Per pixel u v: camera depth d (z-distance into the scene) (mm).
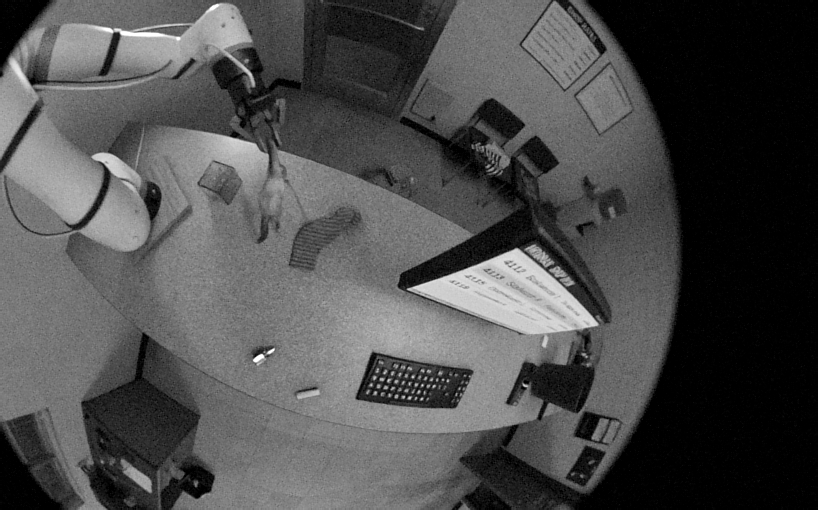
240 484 1030
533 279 170
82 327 592
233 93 318
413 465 1153
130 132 579
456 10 518
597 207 760
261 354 449
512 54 559
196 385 1233
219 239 521
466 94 1122
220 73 278
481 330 514
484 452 1148
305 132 1679
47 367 282
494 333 514
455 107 1301
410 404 451
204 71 869
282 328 490
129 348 1029
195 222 525
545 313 225
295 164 574
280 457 1148
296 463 1142
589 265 1006
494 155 1197
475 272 221
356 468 1149
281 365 471
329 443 1204
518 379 472
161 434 754
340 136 1692
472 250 208
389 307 514
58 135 89
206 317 480
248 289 502
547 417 803
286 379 465
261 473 1089
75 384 459
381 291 521
